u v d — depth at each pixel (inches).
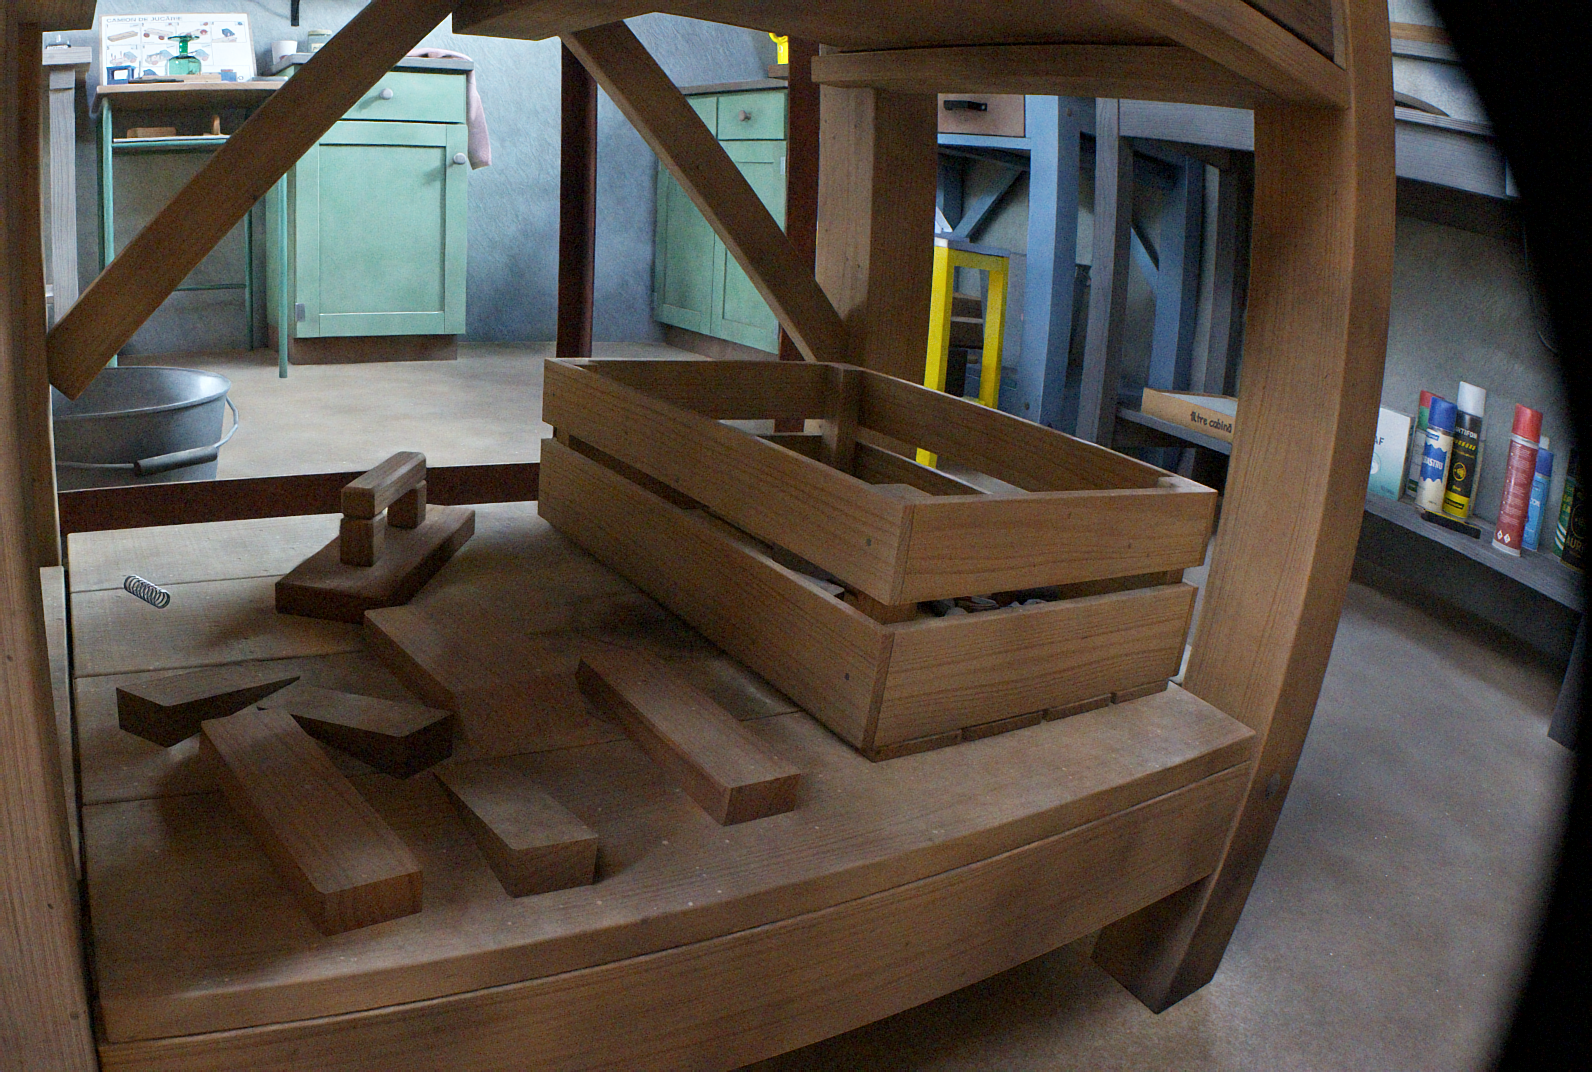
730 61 133.18
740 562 22.92
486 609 24.78
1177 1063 20.67
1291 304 17.45
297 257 113.34
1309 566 17.97
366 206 113.39
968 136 78.11
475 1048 15.57
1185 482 20.66
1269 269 17.89
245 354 127.80
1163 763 18.63
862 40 28.50
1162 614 20.82
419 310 118.77
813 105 38.66
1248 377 19.17
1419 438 48.93
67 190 98.90
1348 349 16.15
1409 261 52.55
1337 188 15.29
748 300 120.22
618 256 139.57
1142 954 23.25
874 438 35.49
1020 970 25.38
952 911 17.64
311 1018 14.70
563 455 31.26
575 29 27.21
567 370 30.39
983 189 103.92
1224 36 13.04
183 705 20.53
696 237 129.02
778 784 17.74
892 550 17.96
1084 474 24.33
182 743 20.66
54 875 12.72
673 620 26.44
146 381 50.58
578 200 60.19
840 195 33.97
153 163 122.08
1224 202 69.35
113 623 26.23
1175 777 18.78
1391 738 34.83
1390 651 44.48
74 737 32.20
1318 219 16.08
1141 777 18.31
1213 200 72.93
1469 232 45.48
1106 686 20.96
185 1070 14.44
